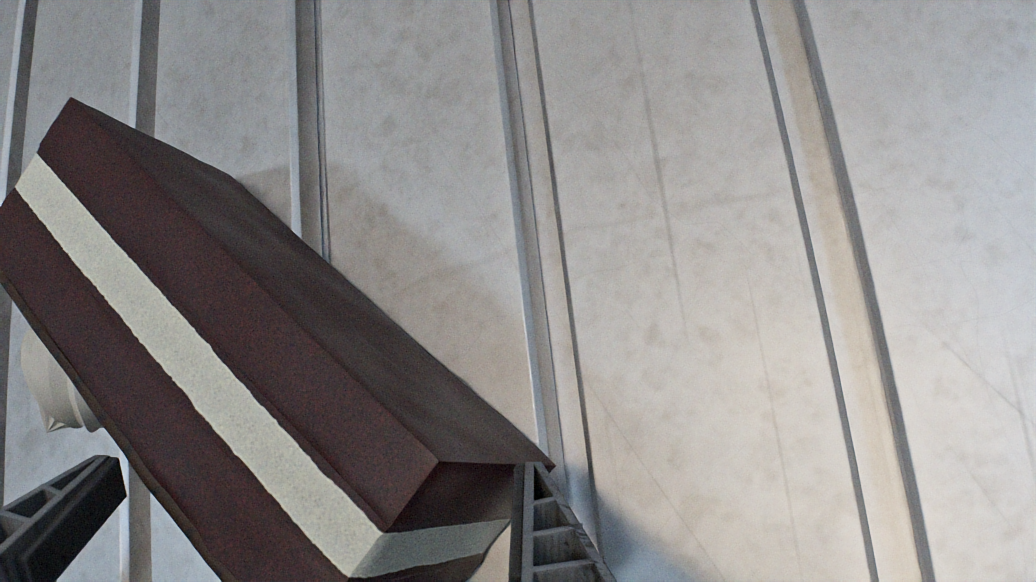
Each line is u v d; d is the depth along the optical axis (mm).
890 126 154
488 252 181
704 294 161
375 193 195
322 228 214
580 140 178
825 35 163
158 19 253
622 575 155
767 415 151
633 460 159
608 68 179
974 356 140
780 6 180
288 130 210
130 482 208
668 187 168
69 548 128
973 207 146
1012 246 142
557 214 177
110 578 201
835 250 165
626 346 164
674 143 170
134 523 206
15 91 263
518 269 177
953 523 136
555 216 190
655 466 157
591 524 171
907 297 147
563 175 178
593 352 167
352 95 205
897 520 150
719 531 150
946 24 154
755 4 171
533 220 189
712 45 172
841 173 157
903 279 148
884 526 150
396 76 201
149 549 209
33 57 261
